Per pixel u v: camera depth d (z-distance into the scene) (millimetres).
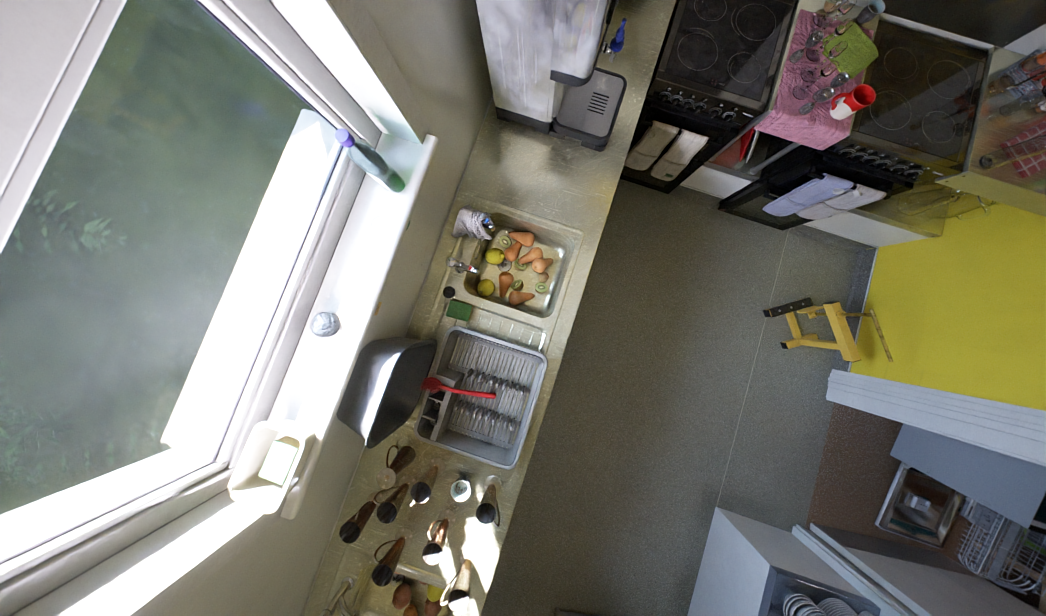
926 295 1656
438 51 759
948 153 1206
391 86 626
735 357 2018
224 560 599
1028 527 1394
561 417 1983
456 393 1079
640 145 1582
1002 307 1374
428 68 741
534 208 1175
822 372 2009
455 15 781
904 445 1900
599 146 1162
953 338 1497
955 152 1207
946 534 1863
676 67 1239
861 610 1425
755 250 2083
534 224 1170
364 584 1138
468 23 858
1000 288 1398
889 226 1741
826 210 1596
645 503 1935
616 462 1958
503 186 1183
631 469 1954
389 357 834
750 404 1991
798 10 1251
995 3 1119
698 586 1863
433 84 785
